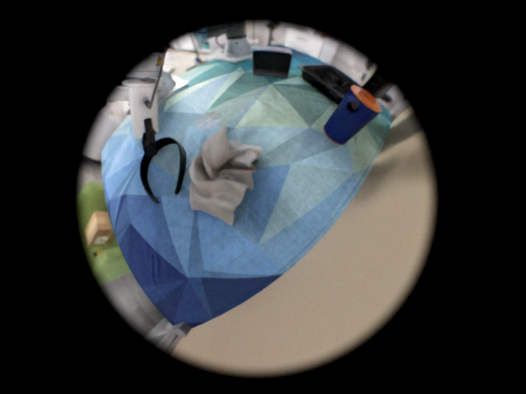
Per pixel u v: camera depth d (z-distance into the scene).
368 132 0.237
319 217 0.200
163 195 0.207
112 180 0.216
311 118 0.237
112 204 0.204
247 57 0.282
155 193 0.208
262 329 0.092
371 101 0.106
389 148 0.185
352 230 0.139
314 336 0.053
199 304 0.172
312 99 0.250
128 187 0.211
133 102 0.085
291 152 0.220
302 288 0.121
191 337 0.124
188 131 0.231
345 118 0.157
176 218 0.200
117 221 0.196
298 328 0.070
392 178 0.124
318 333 0.054
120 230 0.193
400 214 0.077
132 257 0.183
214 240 0.195
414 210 0.061
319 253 0.161
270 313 0.113
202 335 0.122
